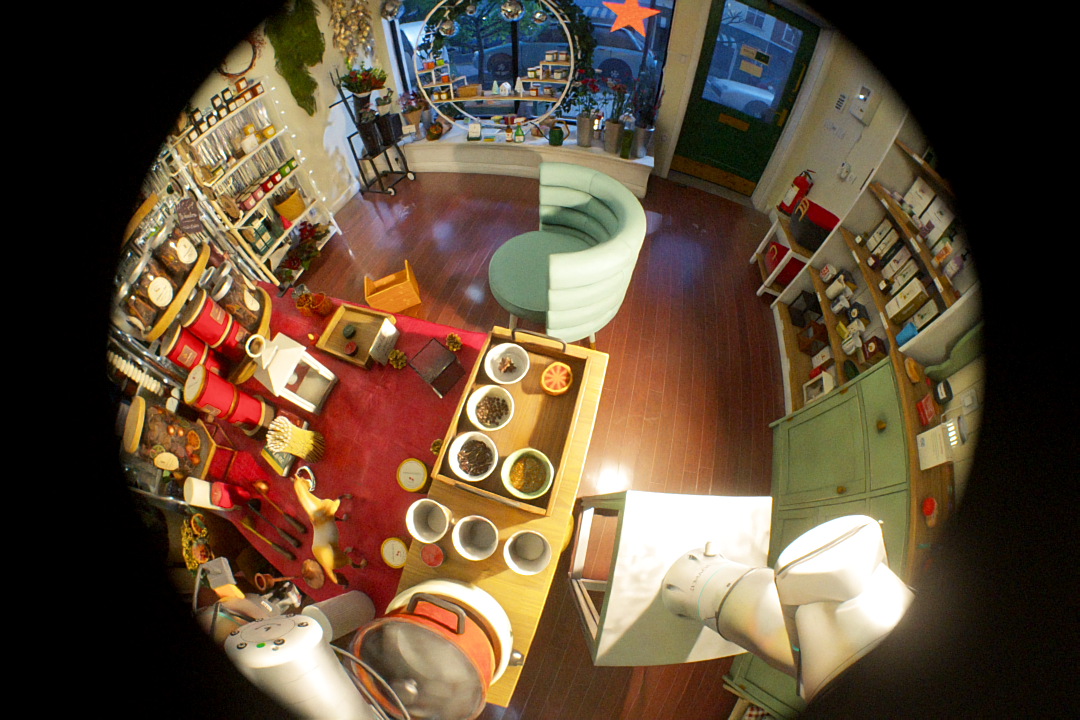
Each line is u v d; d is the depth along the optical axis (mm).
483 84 4413
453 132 2265
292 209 1477
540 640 879
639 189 2154
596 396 502
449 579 340
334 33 1060
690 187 2393
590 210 1148
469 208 2113
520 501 414
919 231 509
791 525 887
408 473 463
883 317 705
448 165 2366
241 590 473
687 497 519
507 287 1137
